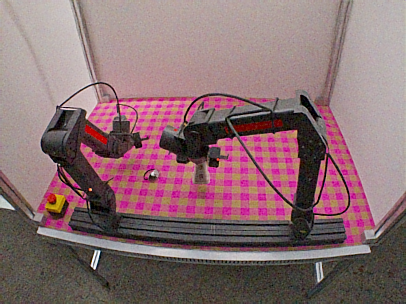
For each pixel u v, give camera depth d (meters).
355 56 0.924
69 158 0.526
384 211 0.717
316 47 1.107
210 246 0.773
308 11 0.984
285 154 1.047
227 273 1.452
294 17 1.017
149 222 0.798
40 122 0.897
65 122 0.551
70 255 1.035
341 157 1.019
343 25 0.973
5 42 0.683
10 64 0.706
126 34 1.141
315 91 1.285
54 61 0.944
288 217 0.833
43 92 0.898
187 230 0.775
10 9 0.697
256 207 0.871
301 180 0.566
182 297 1.348
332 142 1.088
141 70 1.286
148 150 1.096
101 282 1.319
